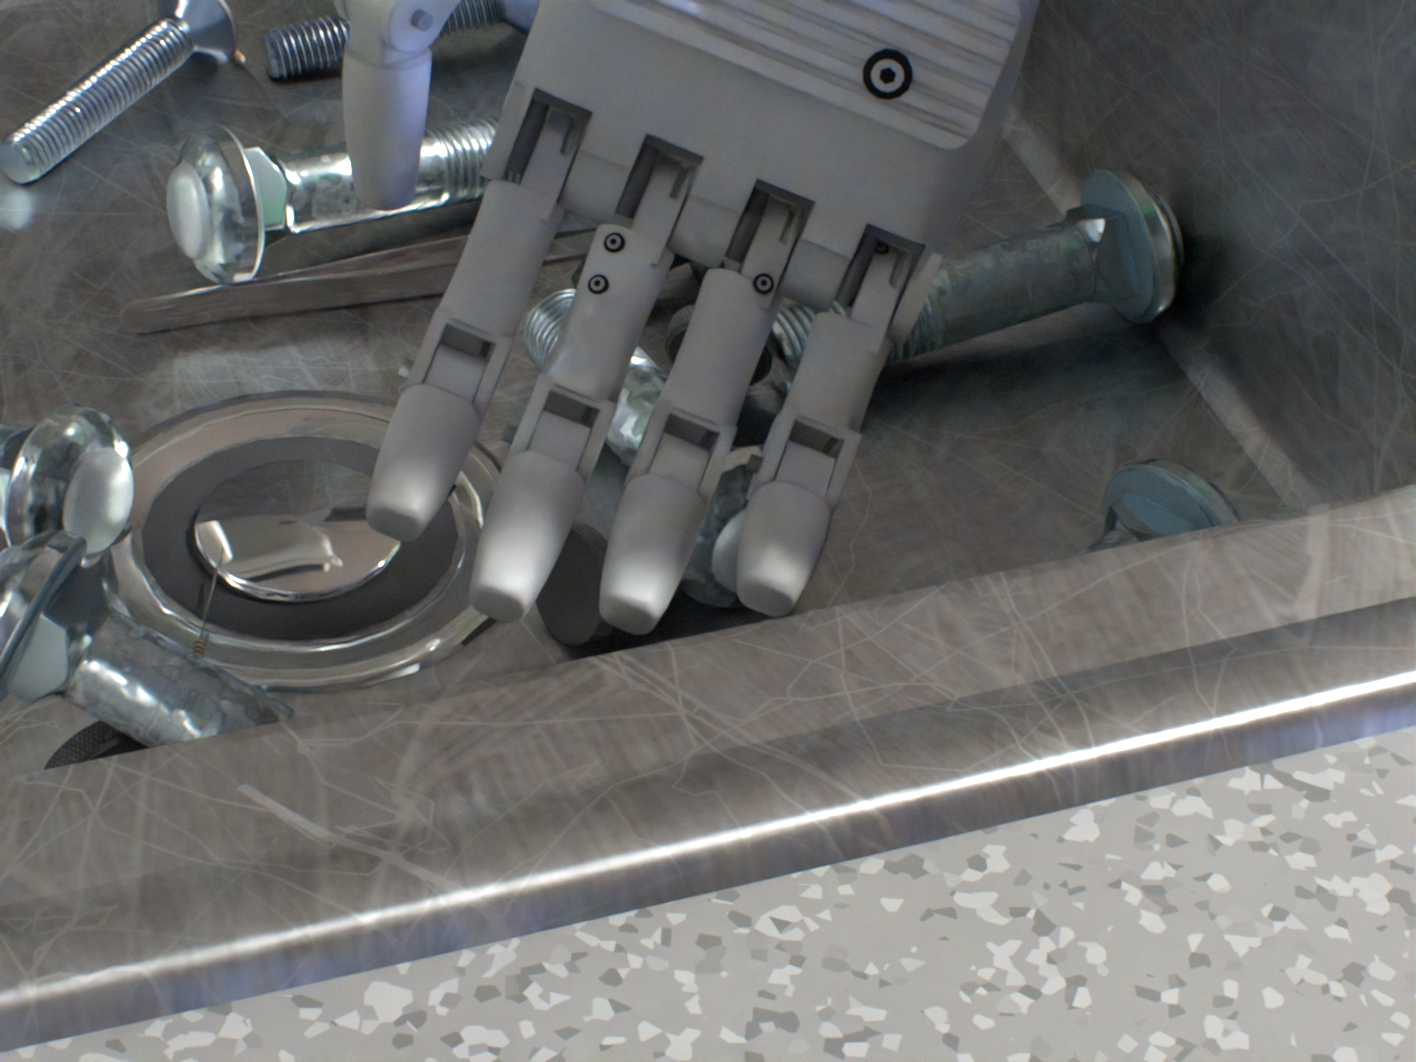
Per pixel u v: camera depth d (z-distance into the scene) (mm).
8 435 658
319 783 376
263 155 730
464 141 753
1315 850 378
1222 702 391
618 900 366
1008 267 722
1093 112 769
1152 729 387
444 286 740
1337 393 687
